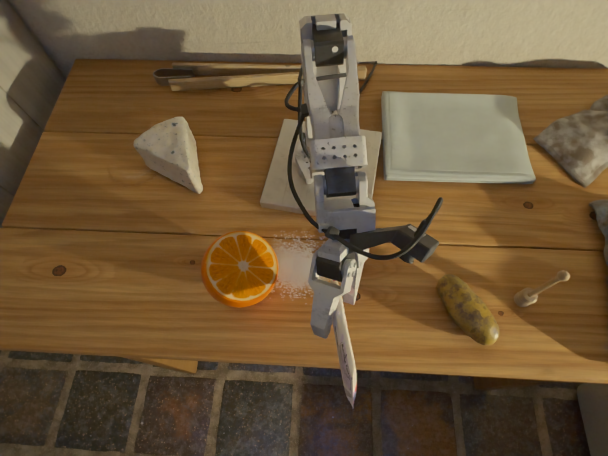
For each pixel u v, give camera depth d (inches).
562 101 26.99
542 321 20.49
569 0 24.08
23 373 52.31
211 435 48.59
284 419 49.09
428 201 23.80
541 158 24.97
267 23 26.65
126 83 28.79
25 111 27.97
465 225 23.03
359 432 48.25
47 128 27.09
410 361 19.78
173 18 26.70
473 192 24.00
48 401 50.70
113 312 21.27
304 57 14.83
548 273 21.63
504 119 25.92
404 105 26.57
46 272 22.40
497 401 49.38
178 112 27.43
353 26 26.50
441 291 20.46
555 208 23.37
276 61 29.51
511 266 21.86
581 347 19.87
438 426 48.32
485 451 47.02
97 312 21.30
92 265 22.52
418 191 24.13
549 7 24.55
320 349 20.15
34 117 28.82
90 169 25.48
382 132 26.13
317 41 14.66
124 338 20.64
